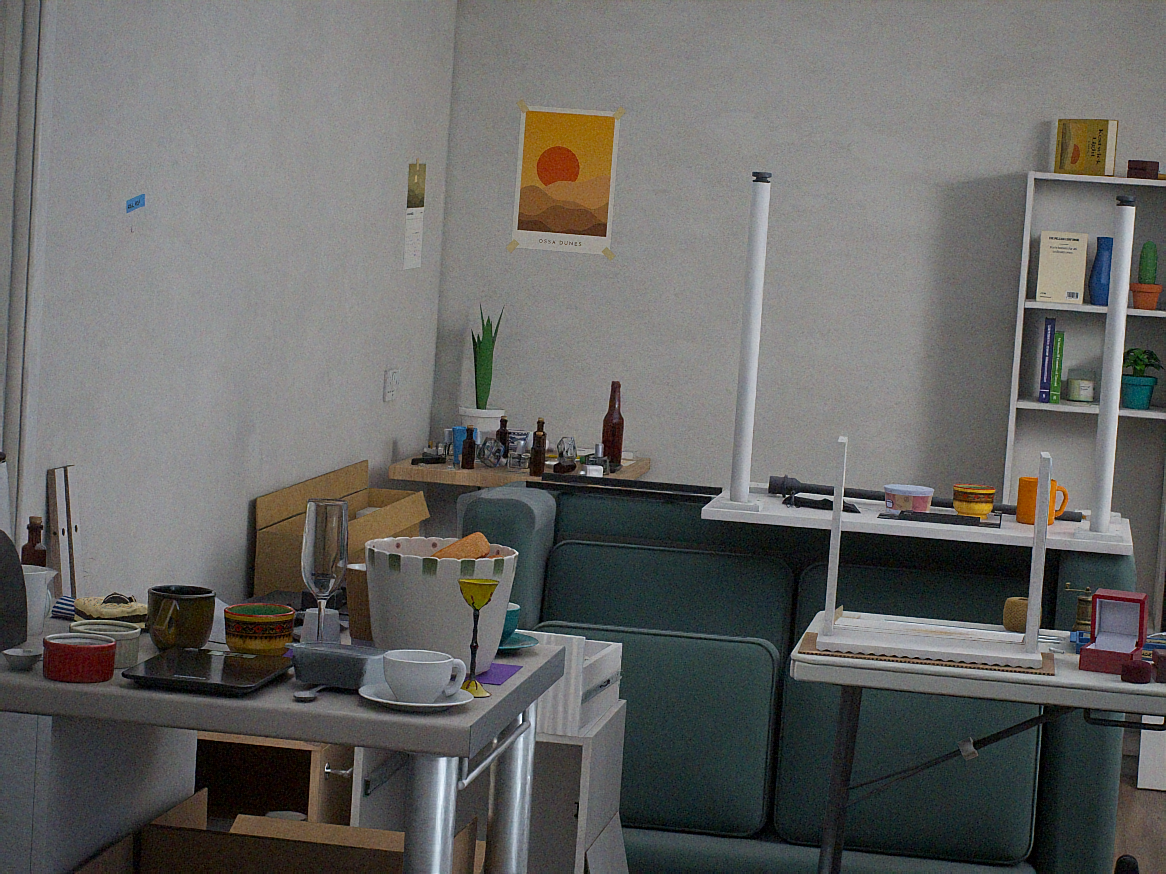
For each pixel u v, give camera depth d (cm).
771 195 819.3
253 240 645.1
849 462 821.3
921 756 586.7
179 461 604.0
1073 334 805.2
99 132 538.6
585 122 827.0
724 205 821.9
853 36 811.7
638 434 831.5
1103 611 514.6
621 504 627.7
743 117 818.9
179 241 591.9
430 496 843.8
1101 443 585.6
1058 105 803.2
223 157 617.5
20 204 505.9
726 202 821.7
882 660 501.3
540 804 551.6
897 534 589.1
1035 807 586.6
